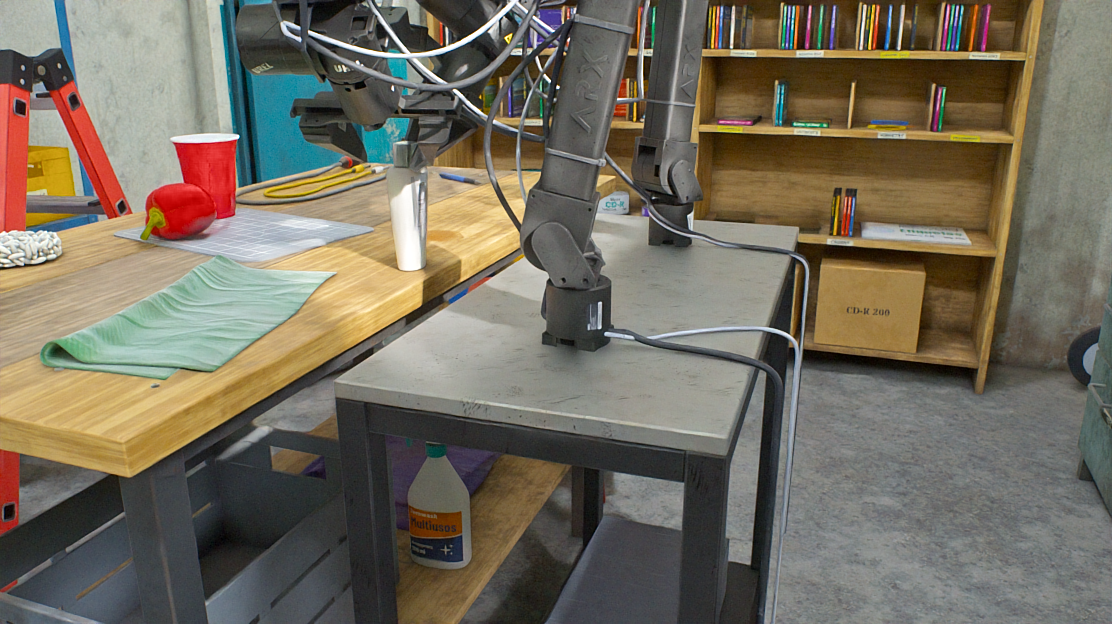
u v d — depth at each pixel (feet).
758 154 9.326
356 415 2.368
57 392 2.110
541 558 5.727
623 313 2.926
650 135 3.732
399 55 2.406
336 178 5.316
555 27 9.337
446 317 2.887
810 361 9.195
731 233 4.113
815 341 8.779
